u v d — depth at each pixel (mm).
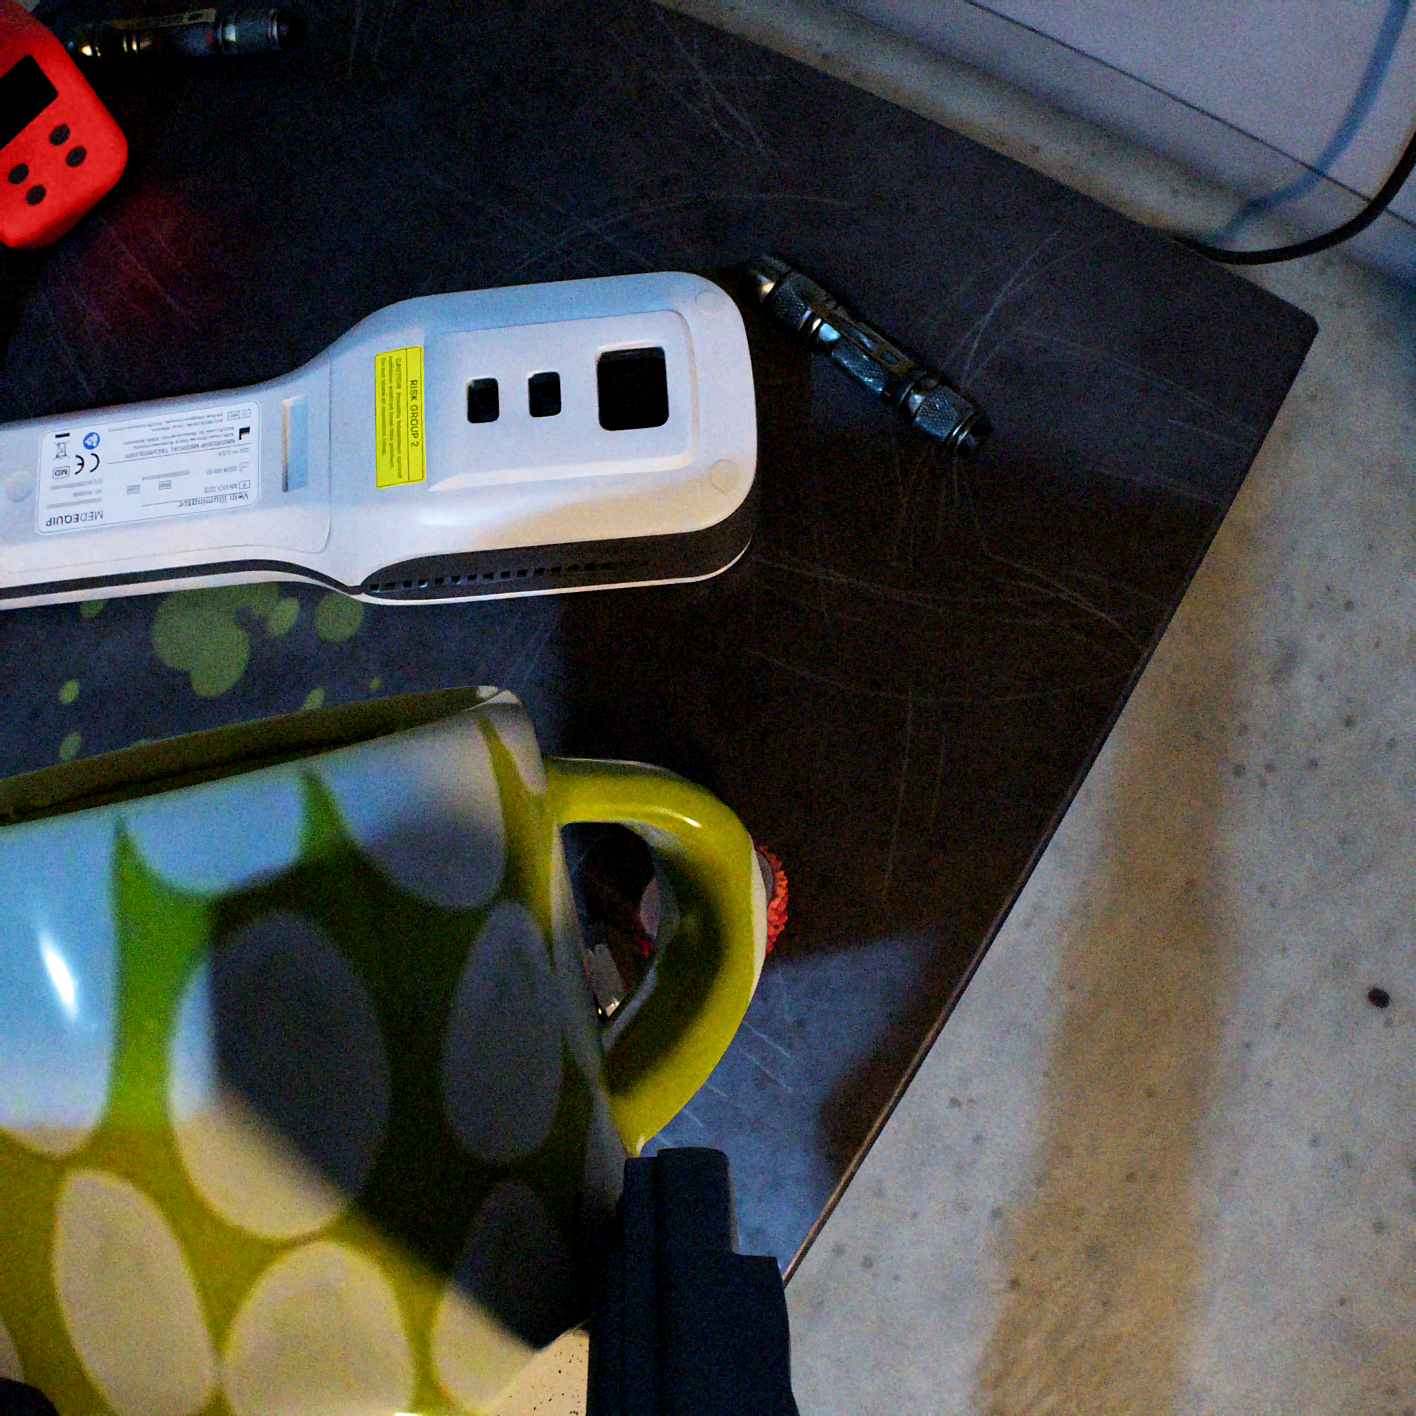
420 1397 144
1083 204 421
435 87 444
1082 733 389
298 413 373
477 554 361
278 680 406
